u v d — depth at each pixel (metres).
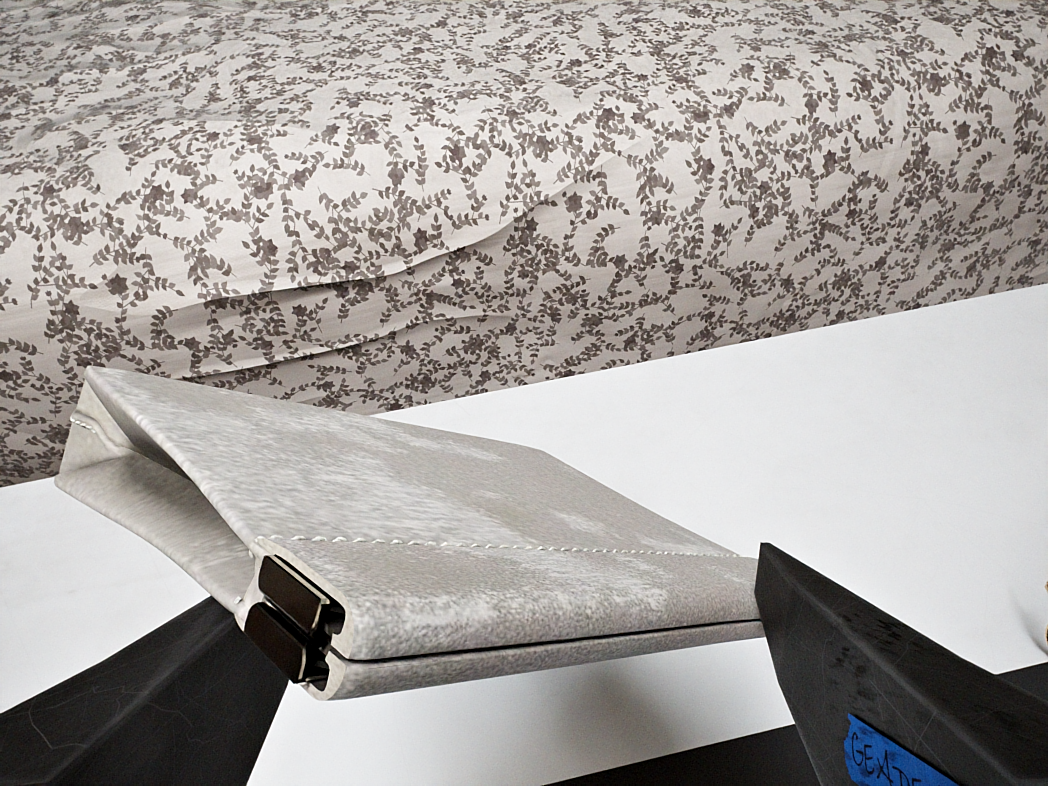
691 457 0.363
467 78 0.589
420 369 0.618
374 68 0.595
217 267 0.514
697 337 0.645
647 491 0.351
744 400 0.385
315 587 0.073
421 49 0.621
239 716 0.099
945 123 0.592
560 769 0.274
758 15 0.638
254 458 0.109
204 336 0.534
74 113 0.579
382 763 0.277
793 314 0.655
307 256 0.524
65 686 0.081
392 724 0.286
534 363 0.639
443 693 0.293
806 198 0.590
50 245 0.497
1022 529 0.331
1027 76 0.599
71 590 0.328
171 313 0.519
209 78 0.606
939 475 0.351
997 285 0.700
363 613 0.069
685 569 0.128
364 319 0.566
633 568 0.117
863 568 0.322
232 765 0.098
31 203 0.503
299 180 0.518
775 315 0.650
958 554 0.324
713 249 0.588
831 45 0.605
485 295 0.584
